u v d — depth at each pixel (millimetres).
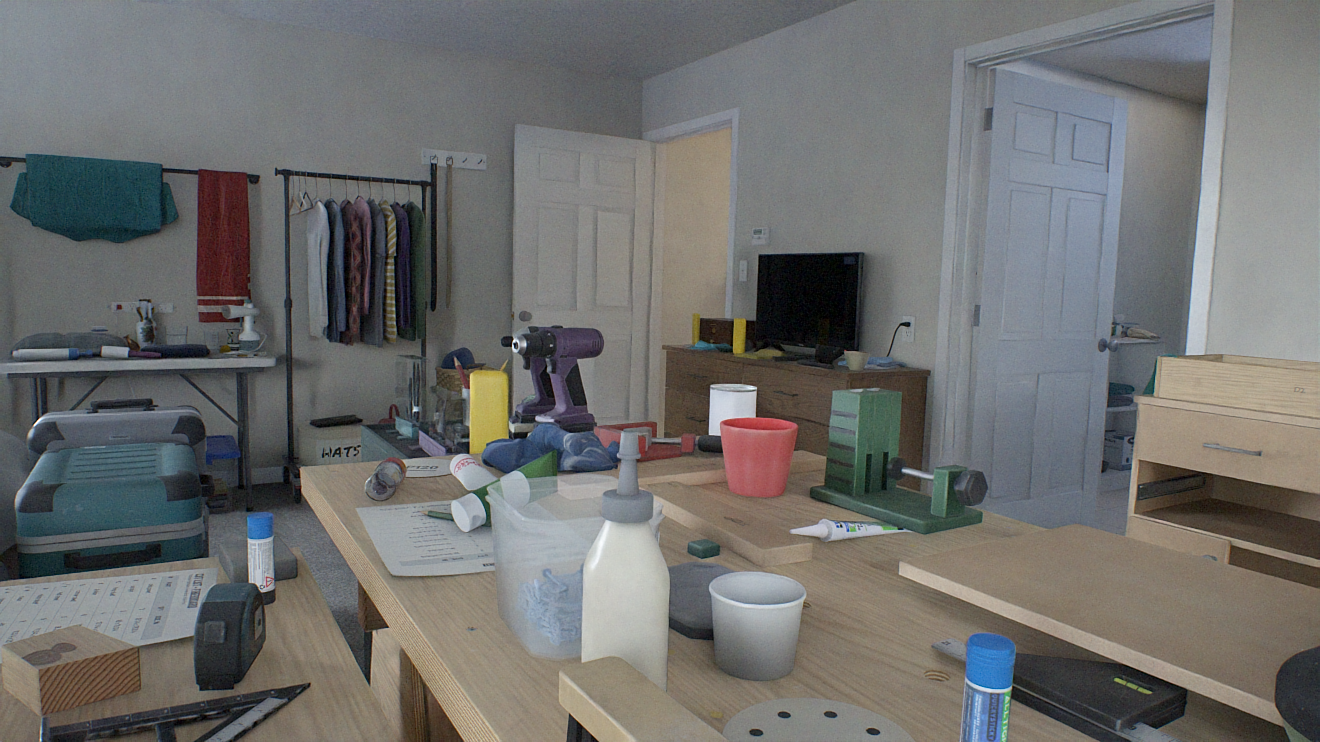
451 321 5046
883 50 3703
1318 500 2306
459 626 702
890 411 1136
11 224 3914
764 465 1142
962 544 971
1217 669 570
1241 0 2462
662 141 5410
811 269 3927
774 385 3689
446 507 1061
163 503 1827
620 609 543
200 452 2533
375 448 1729
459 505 947
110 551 1784
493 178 5083
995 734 466
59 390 4083
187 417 2519
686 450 1419
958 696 605
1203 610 679
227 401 4473
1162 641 616
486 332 5164
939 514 1024
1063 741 546
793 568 873
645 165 5426
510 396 5288
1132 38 4218
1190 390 2210
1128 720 540
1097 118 3718
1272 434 2019
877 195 3764
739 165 4640
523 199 5006
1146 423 2287
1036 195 3562
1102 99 3723
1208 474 2536
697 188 5819
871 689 612
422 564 846
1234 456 2095
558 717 561
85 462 1979
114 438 2410
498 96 5044
